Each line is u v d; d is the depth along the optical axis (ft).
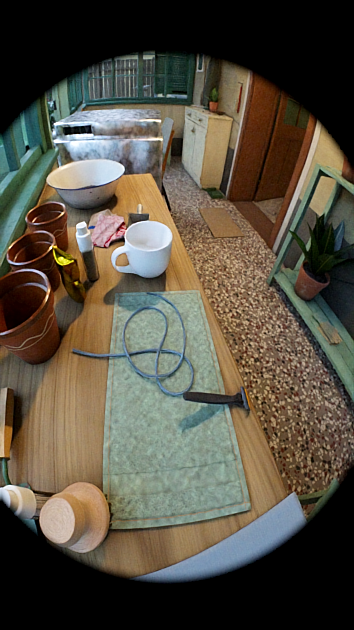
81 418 1.122
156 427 1.110
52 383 1.226
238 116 7.313
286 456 3.309
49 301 1.098
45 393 1.186
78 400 1.180
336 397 3.948
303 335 4.881
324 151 4.250
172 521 0.861
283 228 6.259
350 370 3.903
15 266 1.332
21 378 1.226
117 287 1.739
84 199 2.345
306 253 4.701
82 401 1.178
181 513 0.882
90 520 0.716
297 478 3.090
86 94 9.466
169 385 1.253
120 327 1.484
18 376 1.232
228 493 0.936
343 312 4.624
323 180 4.538
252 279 5.988
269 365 4.361
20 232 1.988
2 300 1.178
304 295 4.920
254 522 0.858
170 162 12.020
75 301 1.609
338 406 3.831
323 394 3.991
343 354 4.125
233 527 0.857
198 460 1.023
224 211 8.375
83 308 1.587
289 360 4.452
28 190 2.436
